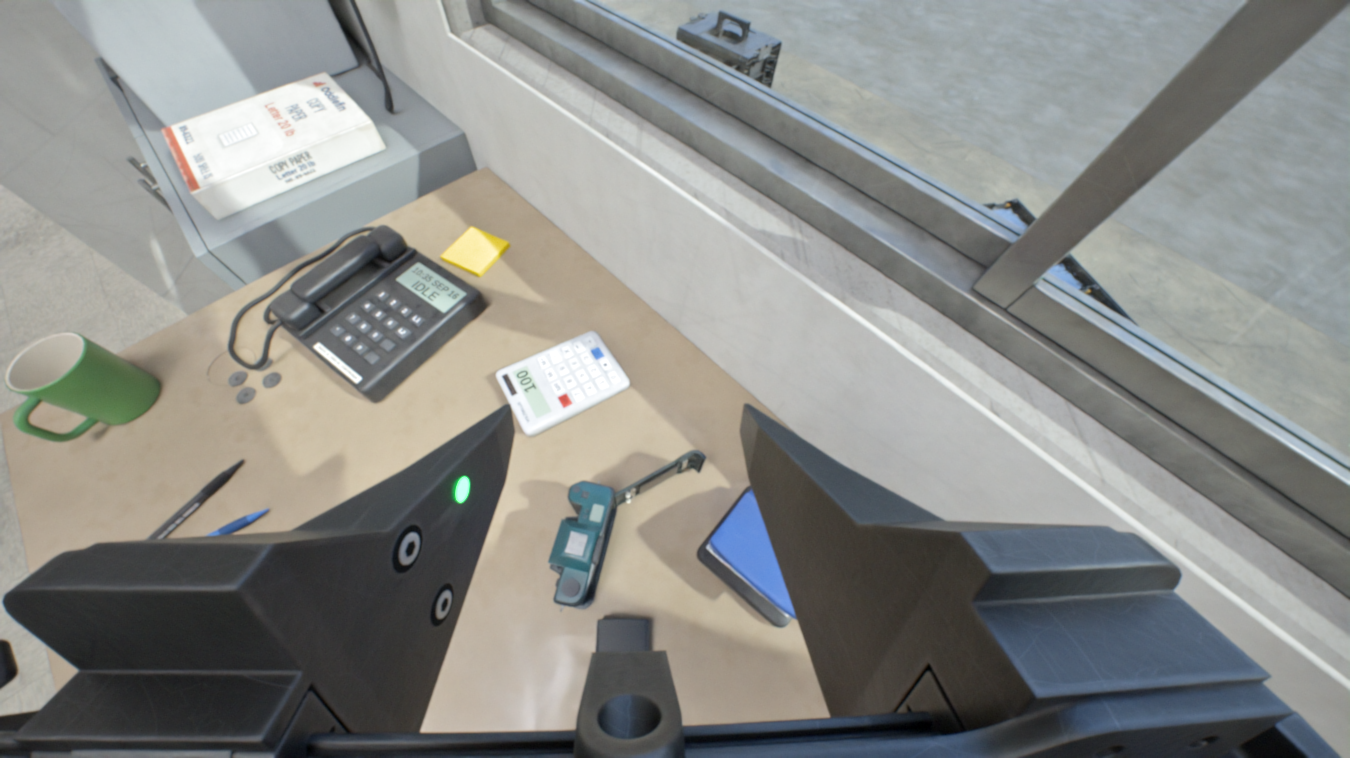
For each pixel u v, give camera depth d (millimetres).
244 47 731
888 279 387
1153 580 51
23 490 477
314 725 55
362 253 562
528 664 415
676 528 481
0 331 1449
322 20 778
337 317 559
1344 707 247
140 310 1507
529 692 404
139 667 51
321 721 56
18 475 485
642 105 483
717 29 2149
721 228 421
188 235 628
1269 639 259
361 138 697
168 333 588
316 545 55
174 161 710
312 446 515
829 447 508
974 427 338
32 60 837
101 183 1021
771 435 106
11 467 489
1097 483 302
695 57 449
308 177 684
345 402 544
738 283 453
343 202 699
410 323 557
